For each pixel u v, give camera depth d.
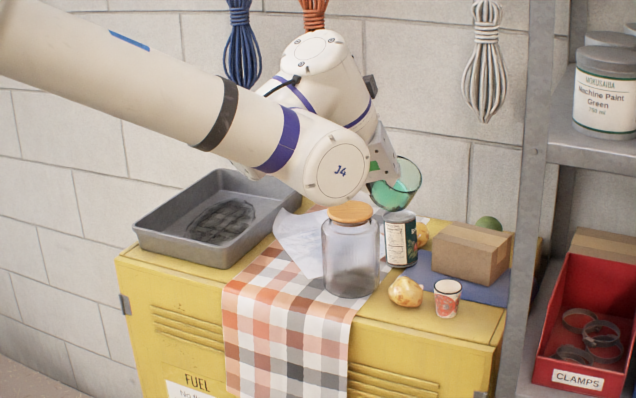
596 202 1.453
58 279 2.438
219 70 1.754
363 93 1.057
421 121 1.567
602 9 1.281
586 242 1.387
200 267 1.481
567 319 1.314
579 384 1.111
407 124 1.586
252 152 0.839
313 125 0.887
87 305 2.416
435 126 1.557
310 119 0.897
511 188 1.534
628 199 1.415
